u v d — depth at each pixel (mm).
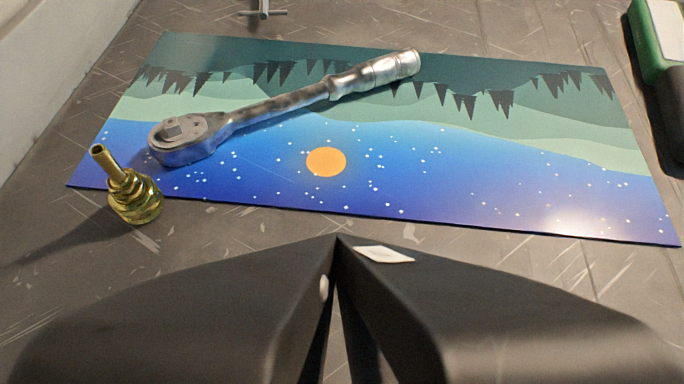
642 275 304
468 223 324
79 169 347
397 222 326
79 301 282
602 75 441
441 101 409
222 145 367
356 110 398
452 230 323
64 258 301
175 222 321
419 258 69
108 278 292
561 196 342
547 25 501
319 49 455
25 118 353
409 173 353
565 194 344
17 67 340
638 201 341
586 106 410
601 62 459
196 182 342
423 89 419
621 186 350
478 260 308
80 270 295
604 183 352
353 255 76
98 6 431
